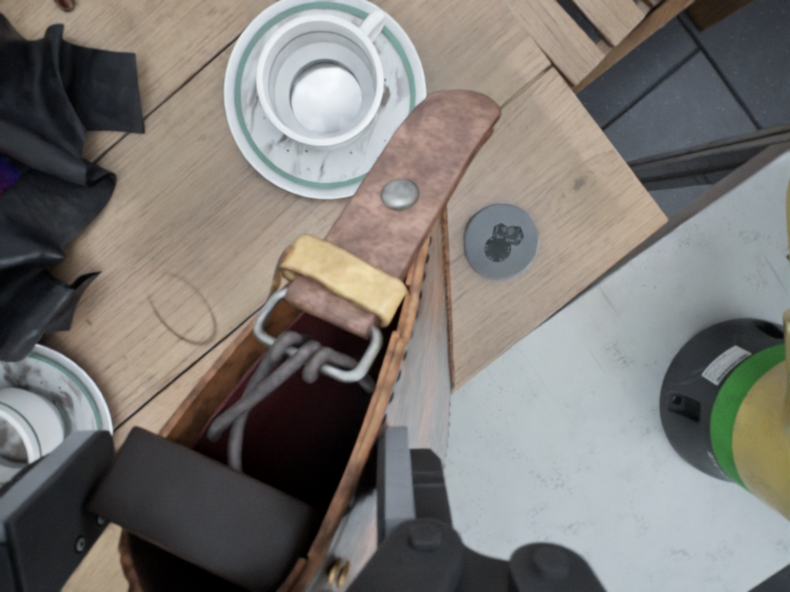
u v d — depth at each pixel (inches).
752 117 46.19
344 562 5.22
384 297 5.00
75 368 16.76
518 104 16.98
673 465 22.08
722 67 45.54
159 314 17.41
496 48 16.78
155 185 16.97
